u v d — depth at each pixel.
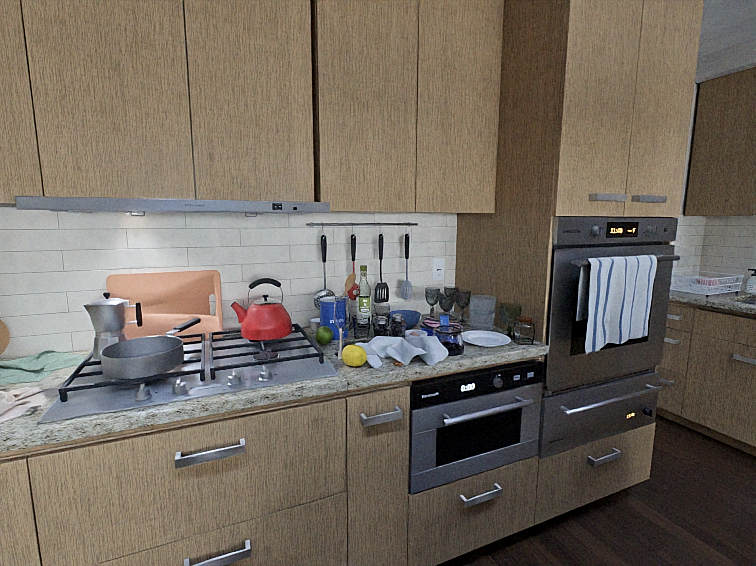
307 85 1.374
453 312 2.081
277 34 1.313
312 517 1.231
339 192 1.474
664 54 1.589
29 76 1.081
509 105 1.656
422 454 1.369
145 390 1.051
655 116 1.618
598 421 1.736
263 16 1.289
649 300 1.642
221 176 1.303
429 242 1.999
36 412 0.993
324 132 1.421
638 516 1.850
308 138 1.400
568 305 1.560
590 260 1.482
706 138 2.653
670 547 1.675
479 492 1.506
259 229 1.656
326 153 1.434
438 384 1.356
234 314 1.662
